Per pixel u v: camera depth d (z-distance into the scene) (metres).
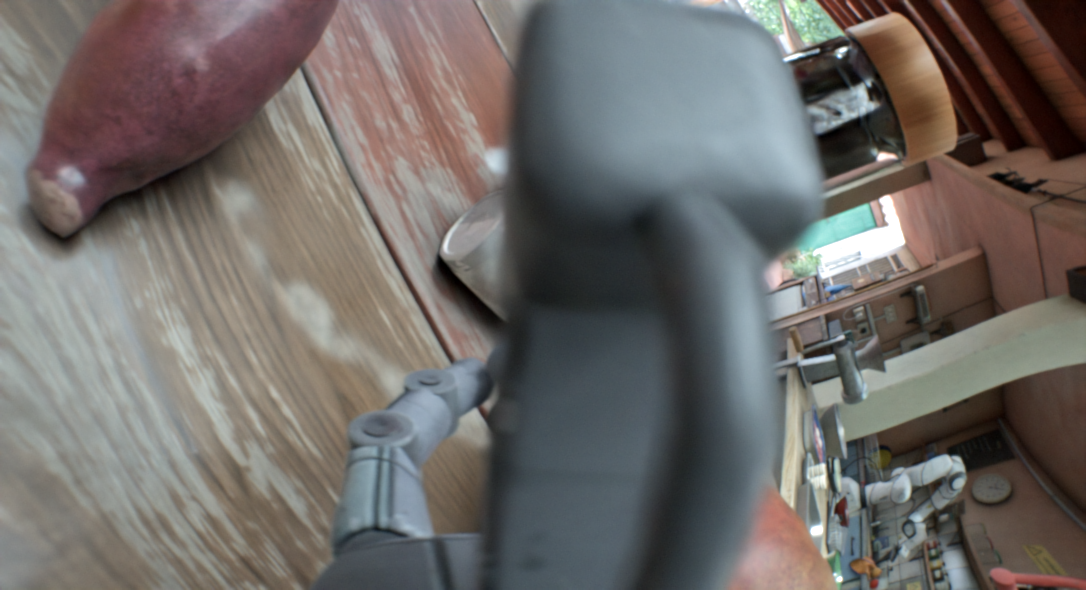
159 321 0.129
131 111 0.096
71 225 0.098
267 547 0.135
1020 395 2.602
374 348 0.200
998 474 2.665
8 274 0.092
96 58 0.090
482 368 0.131
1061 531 2.182
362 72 0.239
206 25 0.100
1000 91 2.913
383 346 0.204
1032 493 2.415
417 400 0.111
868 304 3.291
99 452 0.099
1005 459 2.714
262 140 0.180
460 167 0.284
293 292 0.176
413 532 0.075
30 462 0.086
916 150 0.197
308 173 0.196
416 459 0.101
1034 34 2.244
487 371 0.132
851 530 2.592
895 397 1.678
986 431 3.055
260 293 0.164
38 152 0.092
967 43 2.896
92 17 0.122
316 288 0.185
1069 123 2.471
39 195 0.091
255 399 0.151
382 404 0.194
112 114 0.094
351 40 0.238
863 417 1.759
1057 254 1.727
